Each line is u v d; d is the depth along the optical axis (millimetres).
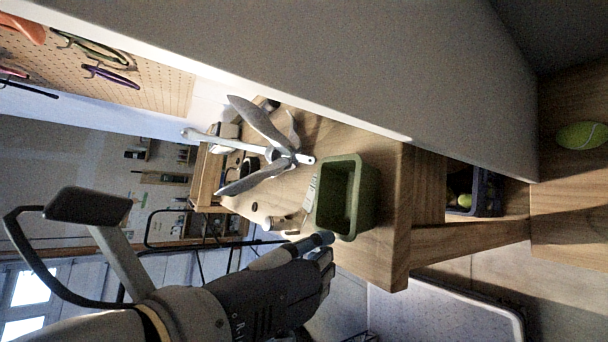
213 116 1018
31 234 2291
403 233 253
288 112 507
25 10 73
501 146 327
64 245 2422
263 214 586
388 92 172
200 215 3206
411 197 265
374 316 1042
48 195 2370
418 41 201
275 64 116
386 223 258
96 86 731
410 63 192
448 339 776
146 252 1167
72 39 428
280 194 517
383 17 172
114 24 79
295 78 123
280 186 525
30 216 2292
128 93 770
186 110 907
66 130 2466
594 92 422
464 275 915
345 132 350
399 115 179
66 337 68
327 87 136
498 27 342
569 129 401
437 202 361
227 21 102
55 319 2305
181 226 2972
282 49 119
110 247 98
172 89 706
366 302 1304
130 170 2772
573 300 670
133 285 101
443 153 242
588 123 386
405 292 935
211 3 99
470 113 265
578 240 409
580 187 417
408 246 258
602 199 394
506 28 367
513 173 358
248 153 810
